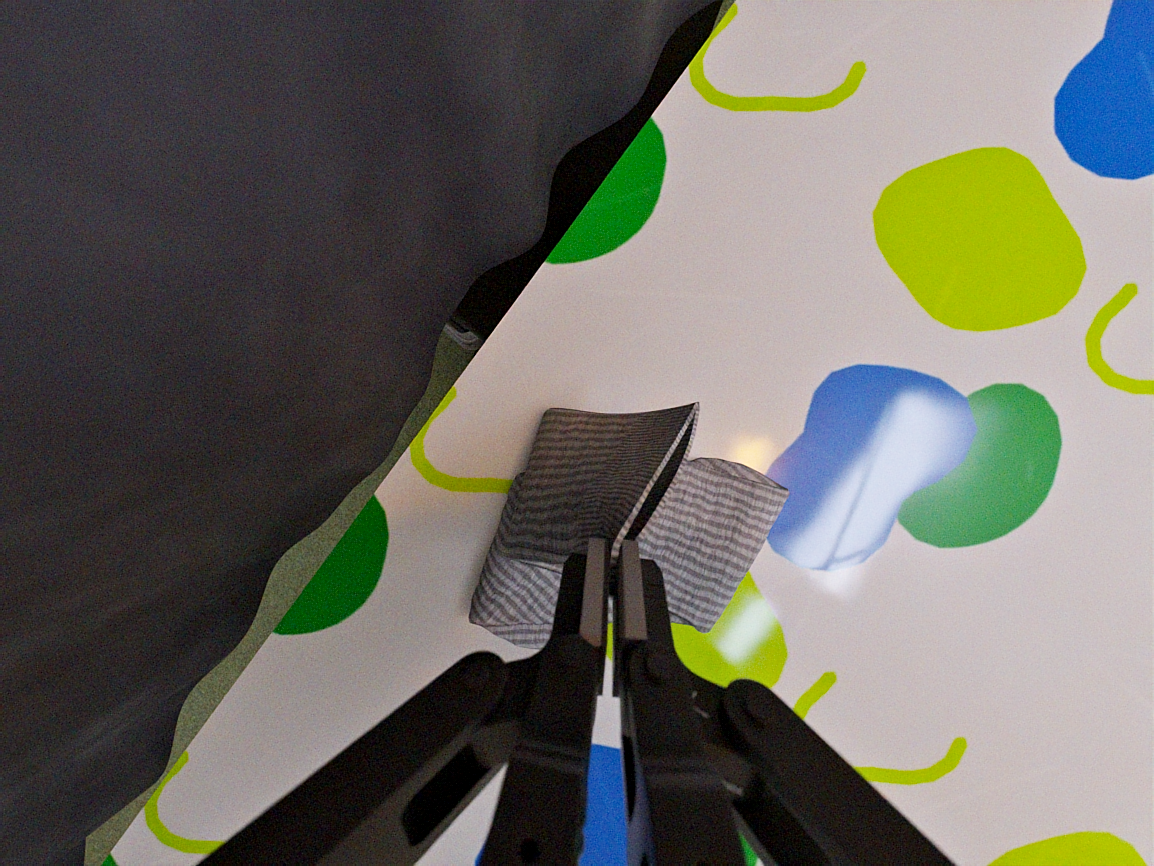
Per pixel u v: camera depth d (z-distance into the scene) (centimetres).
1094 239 20.5
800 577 21.0
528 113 15.0
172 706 21.4
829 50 20.9
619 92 19.6
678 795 5.3
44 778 15.9
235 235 9.5
